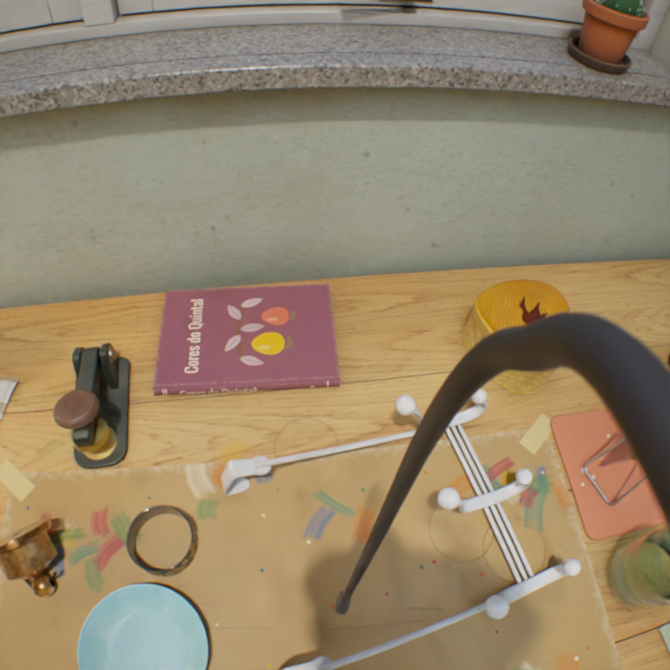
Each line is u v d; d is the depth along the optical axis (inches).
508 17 20.16
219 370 22.12
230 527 18.61
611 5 17.14
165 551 17.80
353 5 19.26
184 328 23.32
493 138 21.61
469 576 18.08
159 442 20.45
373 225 24.90
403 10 19.32
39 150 18.09
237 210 22.71
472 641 16.63
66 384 21.65
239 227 23.55
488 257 28.24
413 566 18.22
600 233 27.98
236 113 18.75
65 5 16.68
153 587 16.27
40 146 17.96
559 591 17.81
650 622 17.07
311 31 18.46
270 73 16.51
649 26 20.40
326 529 18.87
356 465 20.55
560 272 28.26
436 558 18.45
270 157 20.71
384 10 19.13
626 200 26.01
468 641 16.63
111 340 23.27
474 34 19.69
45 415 20.62
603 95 18.99
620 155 23.29
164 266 24.68
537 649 16.48
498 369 2.04
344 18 18.95
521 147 22.22
